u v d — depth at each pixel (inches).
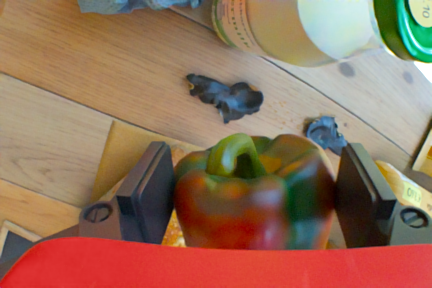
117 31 11.28
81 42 11.06
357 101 15.53
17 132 11.75
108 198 12.33
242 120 14.28
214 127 14.08
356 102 15.54
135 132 13.21
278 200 3.86
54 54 10.94
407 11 3.27
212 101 13.15
